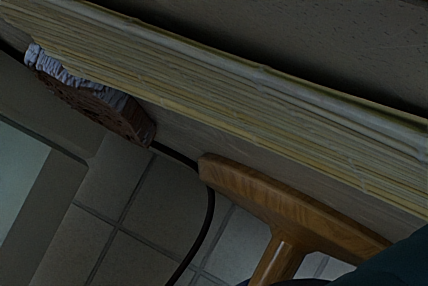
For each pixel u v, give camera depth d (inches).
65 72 17.83
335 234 21.93
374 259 3.19
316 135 11.32
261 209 22.99
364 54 7.88
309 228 22.02
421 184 10.70
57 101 26.53
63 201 30.36
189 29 10.55
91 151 29.30
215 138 20.18
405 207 12.34
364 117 8.61
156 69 12.31
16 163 28.96
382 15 6.67
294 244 24.55
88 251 36.87
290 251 24.65
